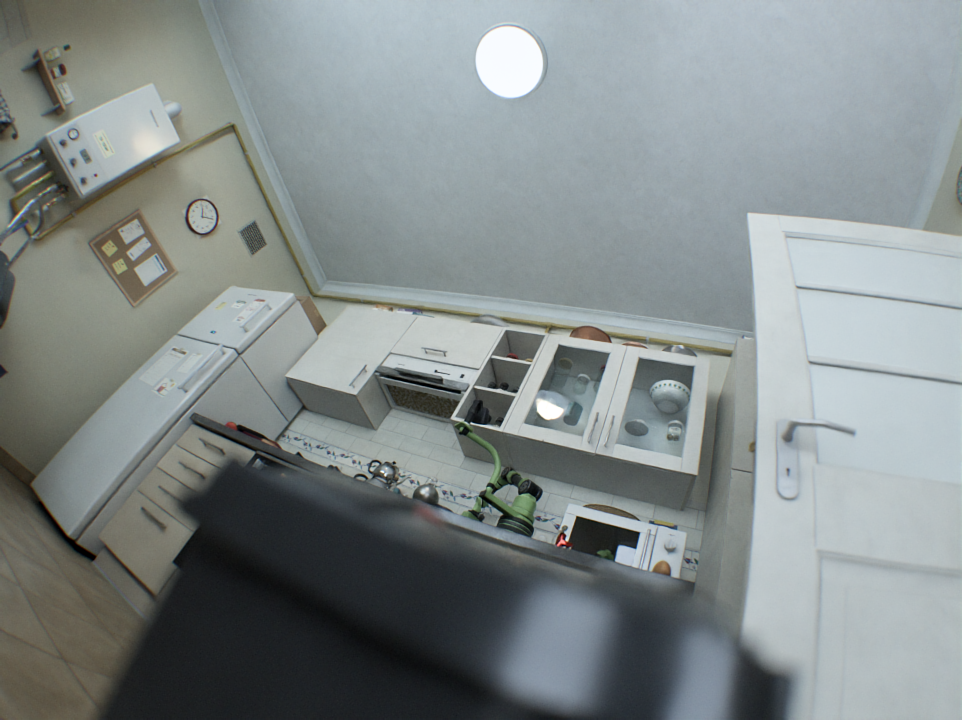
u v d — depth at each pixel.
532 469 2.183
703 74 1.724
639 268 2.615
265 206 3.205
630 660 0.113
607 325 2.950
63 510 1.585
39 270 1.817
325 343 2.765
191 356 2.286
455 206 2.818
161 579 1.426
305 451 2.565
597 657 0.115
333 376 2.515
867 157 1.633
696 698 0.102
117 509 1.711
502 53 1.974
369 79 2.357
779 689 0.107
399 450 2.466
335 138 2.758
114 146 1.854
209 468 1.812
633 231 2.457
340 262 3.666
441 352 2.511
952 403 0.775
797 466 0.767
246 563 0.165
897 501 0.661
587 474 2.017
